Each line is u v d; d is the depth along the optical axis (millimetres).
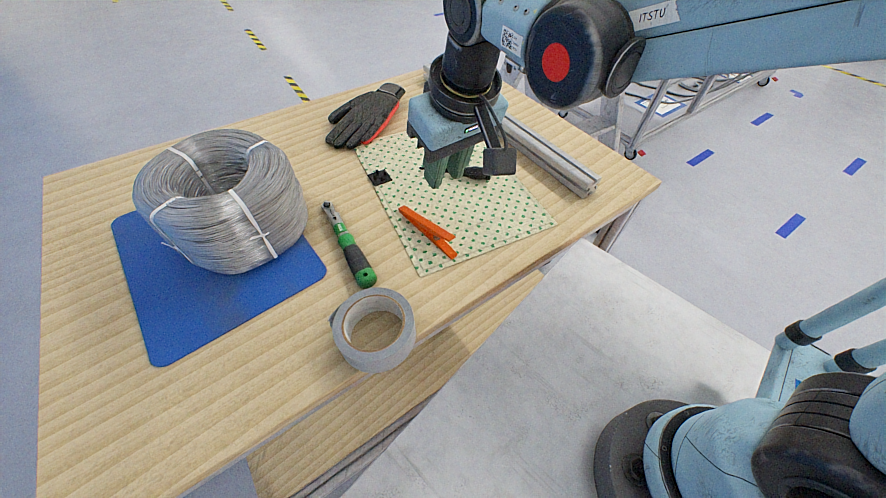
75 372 457
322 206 645
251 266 532
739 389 426
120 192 668
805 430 192
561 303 495
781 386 342
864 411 170
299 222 571
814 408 201
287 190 522
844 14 133
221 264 509
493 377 427
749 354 455
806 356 362
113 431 416
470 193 689
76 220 621
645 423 357
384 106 821
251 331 499
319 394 447
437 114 330
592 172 681
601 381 427
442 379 1007
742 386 428
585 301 498
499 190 697
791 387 342
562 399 413
